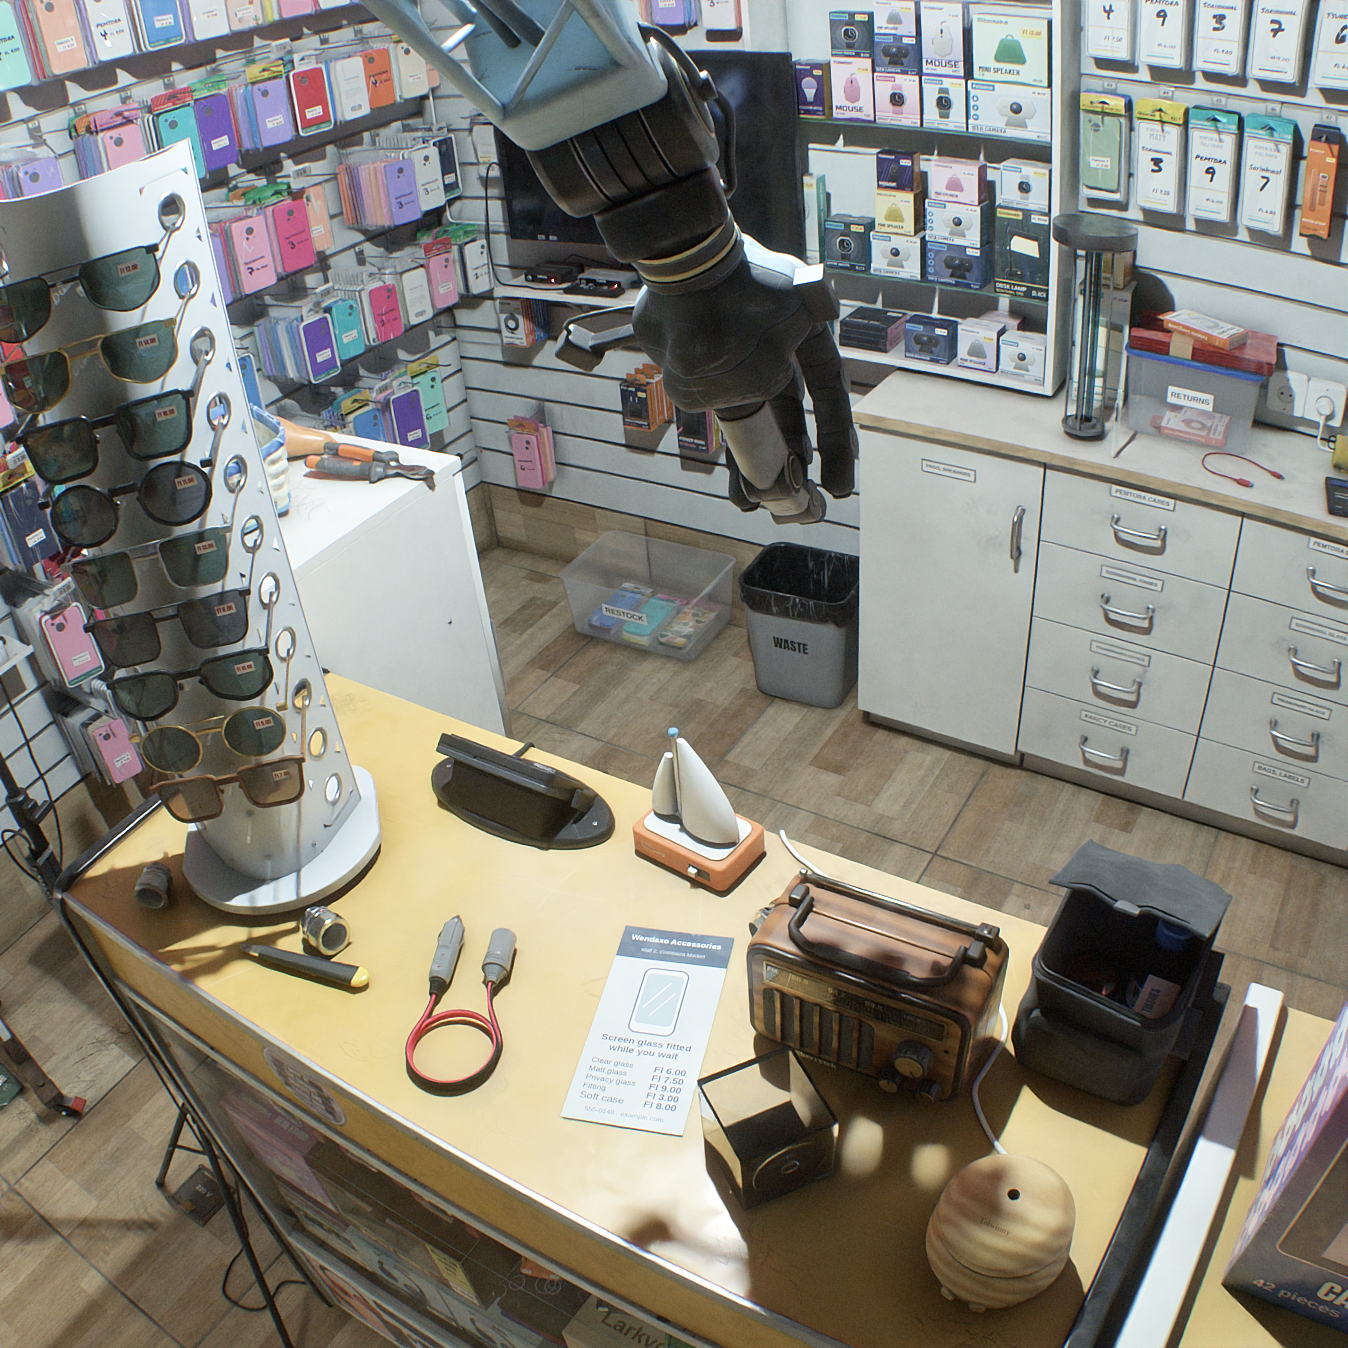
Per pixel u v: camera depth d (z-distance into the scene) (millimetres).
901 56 2076
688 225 573
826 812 2696
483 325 3270
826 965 867
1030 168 2087
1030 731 2602
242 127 2324
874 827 2645
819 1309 766
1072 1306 741
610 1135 903
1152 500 2125
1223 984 942
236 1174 1504
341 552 1437
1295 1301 695
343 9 2568
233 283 2450
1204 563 2136
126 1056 2253
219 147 2277
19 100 1962
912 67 2079
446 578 1625
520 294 2855
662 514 3327
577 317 670
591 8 401
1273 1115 839
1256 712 2244
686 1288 831
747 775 2818
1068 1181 825
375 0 359
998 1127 873
